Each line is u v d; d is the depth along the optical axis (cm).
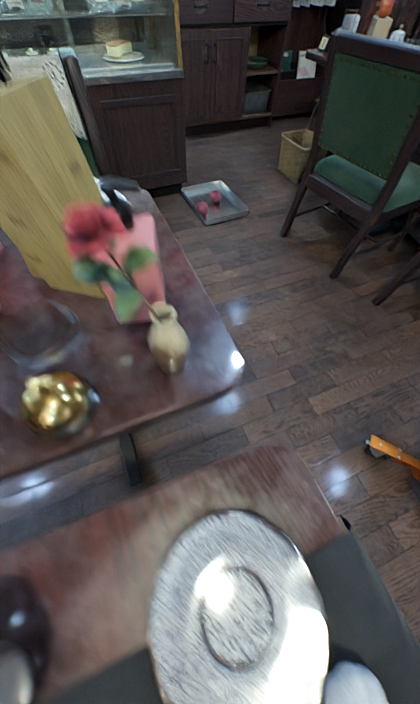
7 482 84.0
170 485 27.3
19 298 41.6
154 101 137.2
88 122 70.4
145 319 38.8
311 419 96.6
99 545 24.5
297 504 26.6
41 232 33.2
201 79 208.1
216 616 21.2
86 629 21.5
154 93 135.3
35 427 27.2
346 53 89.9
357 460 89.0
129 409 31.8
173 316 26.3
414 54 75.2
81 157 33.3
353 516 80.1
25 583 23.0
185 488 27.2
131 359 35.7
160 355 29.5
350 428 95.0
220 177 199.1
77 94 66.2
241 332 118.3
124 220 27.8
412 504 82.1
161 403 32.3
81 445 30.3
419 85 78.0
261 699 18.7
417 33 170.6
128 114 138.1
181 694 18.6
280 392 102.4
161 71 128.9
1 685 15.3
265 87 242.0
